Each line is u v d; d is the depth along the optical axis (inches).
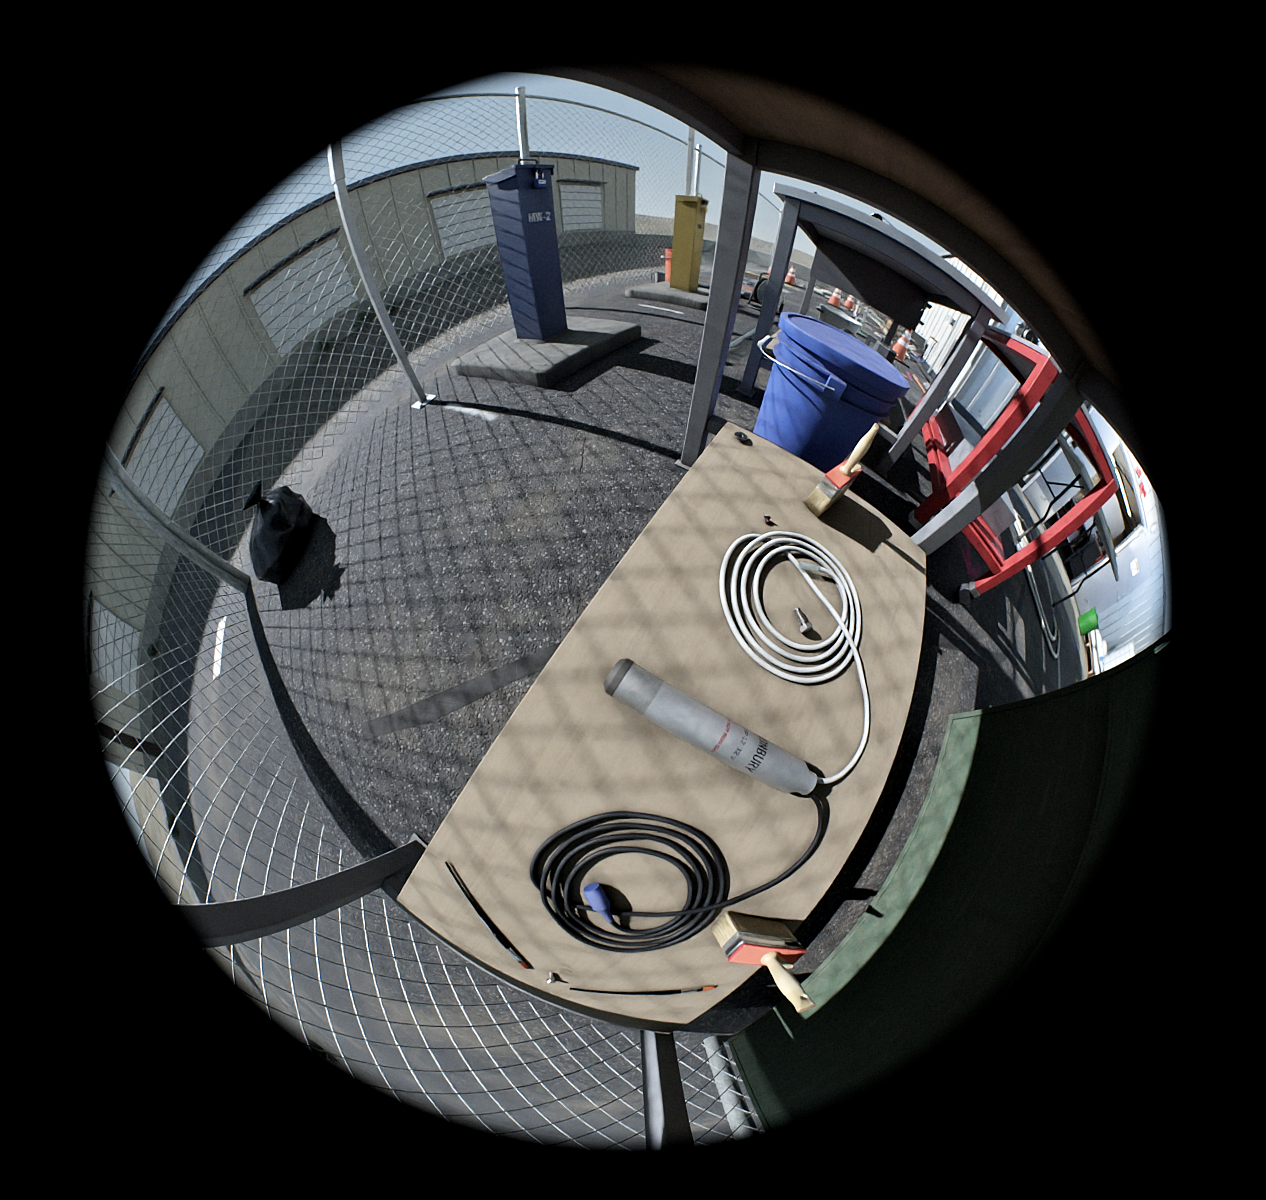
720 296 10.72
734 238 6.65
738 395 31.23
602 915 8.25
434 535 23.49
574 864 9.71
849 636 12.66
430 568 22.28
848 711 11.90
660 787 11.09
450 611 20.91
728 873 9.39
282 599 21.42
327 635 19.97
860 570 14.70
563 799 10.87
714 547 15.04
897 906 6.63
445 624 20.54
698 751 11.61
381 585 21.79
